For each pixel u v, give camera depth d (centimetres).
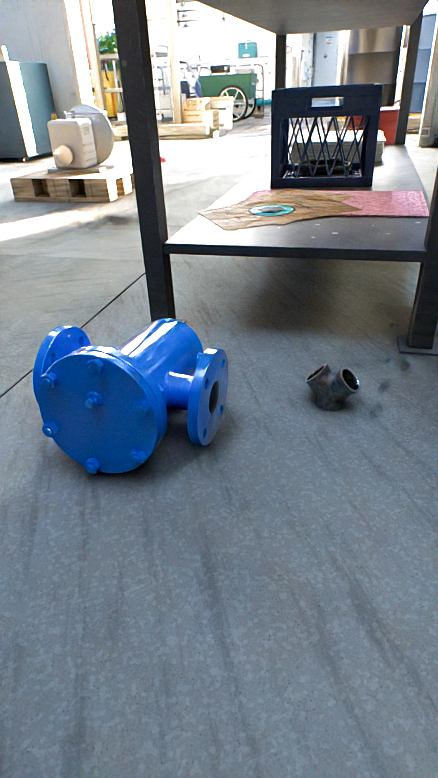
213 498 75.0
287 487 76.4
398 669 52.5
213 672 52.9
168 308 123.4
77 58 454.7
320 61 1323.9
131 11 92.9
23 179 280.4
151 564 65.2
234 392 100.5
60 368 74.3
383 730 47.7
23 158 444.1
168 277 121.3
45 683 52.8
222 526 70.2
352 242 108.5
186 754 46.7
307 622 57.3
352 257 105.5
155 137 106.0
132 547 67.7
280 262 171.3
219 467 81.1
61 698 51.4
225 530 69.6
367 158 158.1
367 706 49.5
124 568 64.8
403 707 49.3
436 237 99.5
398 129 251.9
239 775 45.1
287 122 185.8
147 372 74.1
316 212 131.6
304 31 231.2
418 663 52.9
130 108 101.6
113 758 46.6
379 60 535.7
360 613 58.0
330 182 163.8
